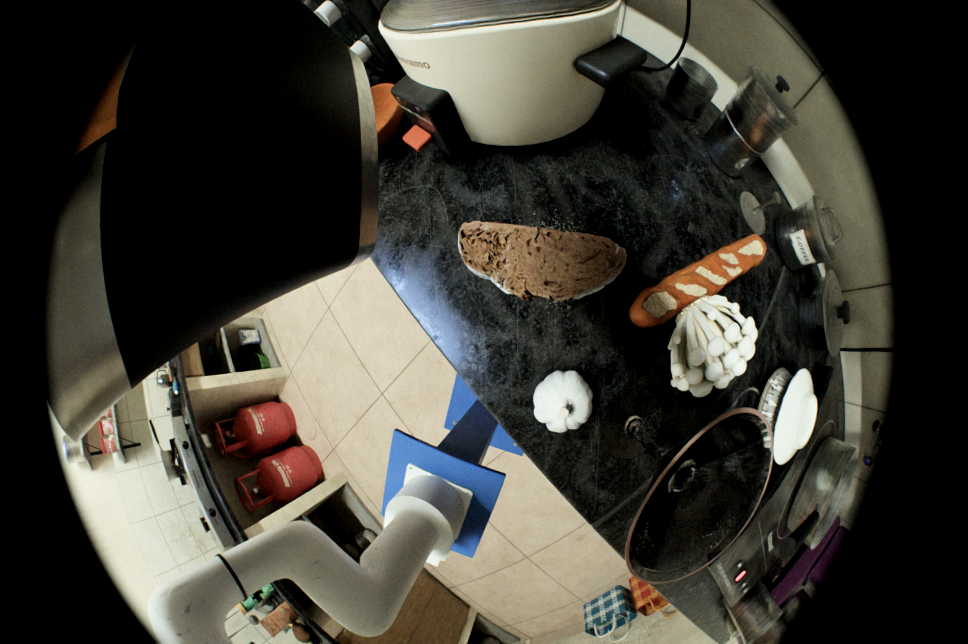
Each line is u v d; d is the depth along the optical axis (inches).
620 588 32.42
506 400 10.01
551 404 7.94
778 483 3.73
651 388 8.40
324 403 53.98
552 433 9.48
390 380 48.73
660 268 8.35
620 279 8.86
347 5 4.98
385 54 9.08
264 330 60.38
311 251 2.06
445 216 10.83
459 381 44.45
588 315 9.21
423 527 11.56
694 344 5.94
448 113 7.44
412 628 29.04
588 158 9.13
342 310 52.40
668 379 8.18
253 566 4.15
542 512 40.21
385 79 12.38
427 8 3.71
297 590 30.36
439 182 10.95
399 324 48.31
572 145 9.31
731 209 6.95
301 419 56.77
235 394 43.03
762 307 6.44
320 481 55.37
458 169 10.72
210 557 17.94
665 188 8.13
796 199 4.13
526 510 41.05
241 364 64.18
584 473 9.03
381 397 49.31
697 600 5.51
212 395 35.59
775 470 4.36
